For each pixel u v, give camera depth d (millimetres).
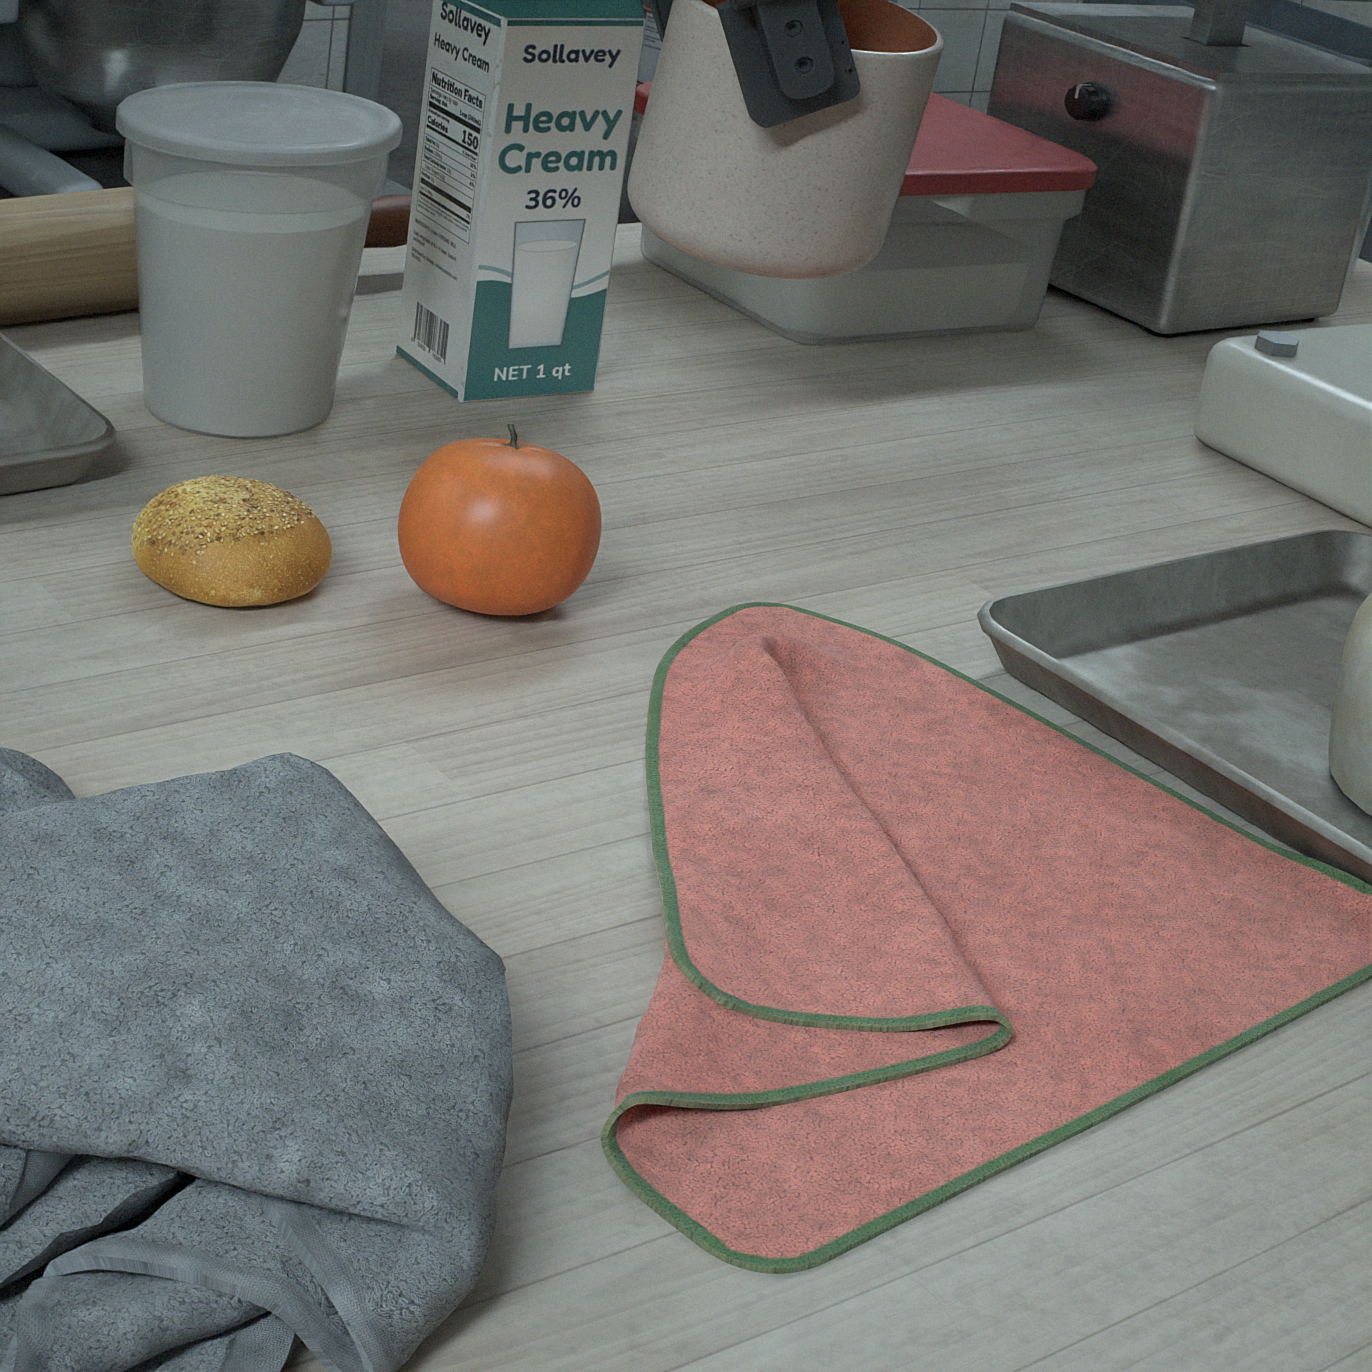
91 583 897
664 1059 652
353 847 638
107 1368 506
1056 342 1312
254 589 882
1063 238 1375
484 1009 604
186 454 1019
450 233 1092
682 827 774
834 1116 655
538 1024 680
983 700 897
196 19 2430
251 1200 551
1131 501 1108
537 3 1032
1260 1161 661
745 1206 615
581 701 860
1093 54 1325
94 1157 564
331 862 627
